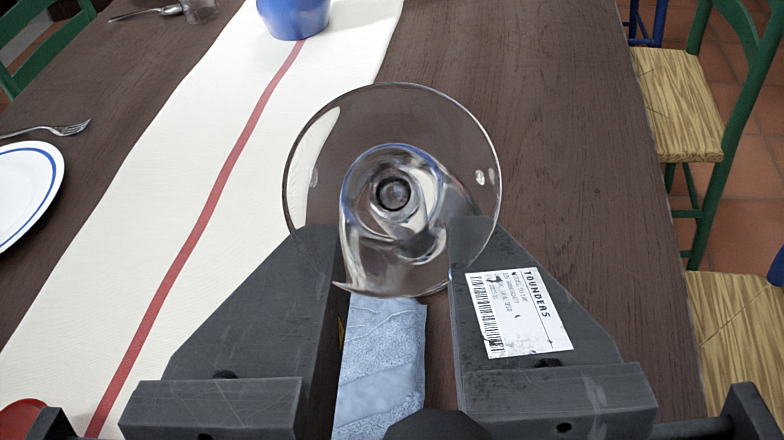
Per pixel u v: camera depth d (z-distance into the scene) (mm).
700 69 1240
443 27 869
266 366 124
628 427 100
